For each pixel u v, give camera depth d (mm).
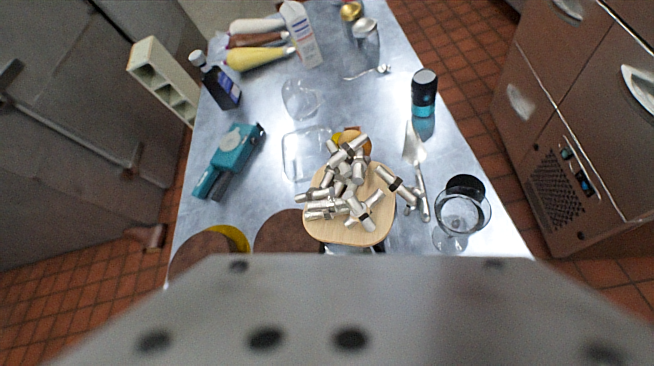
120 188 1702
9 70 1226
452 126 587
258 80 878
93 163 1578
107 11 1828
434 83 540
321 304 66
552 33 900
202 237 566
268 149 704
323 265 89
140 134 1871
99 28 1783
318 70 818
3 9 1279
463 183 498
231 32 983
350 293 70
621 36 652
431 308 62
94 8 1791
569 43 828
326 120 701
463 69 1852
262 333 55
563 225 988
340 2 942
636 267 1073
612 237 814
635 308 1013
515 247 437
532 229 1240
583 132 822
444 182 527
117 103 1757
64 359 51
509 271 79
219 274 86
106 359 50
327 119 701
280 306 66
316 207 272
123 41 1956
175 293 74
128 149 1741
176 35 2535
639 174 656
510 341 51
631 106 622
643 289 1034
